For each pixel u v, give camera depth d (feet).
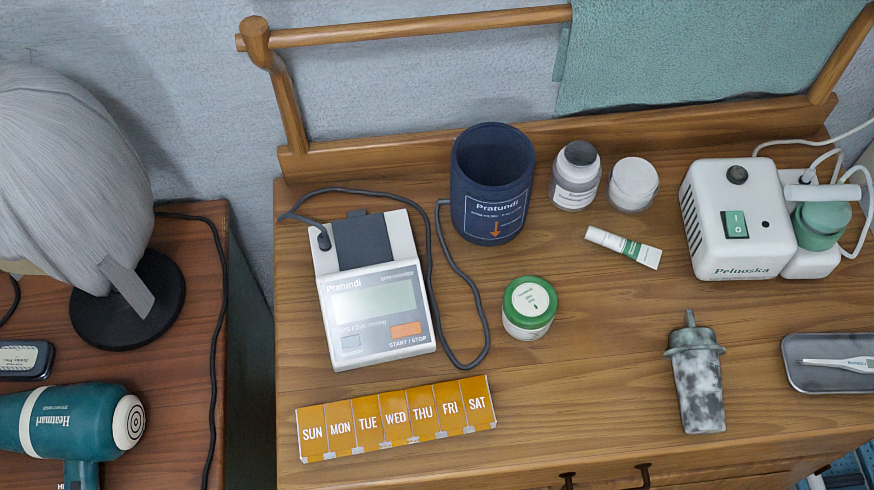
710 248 3.082
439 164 3.522
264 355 4.477
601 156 3.613
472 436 2.998
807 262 3.146
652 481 3.619
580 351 3.159
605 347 3.166
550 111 3.462
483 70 3.180
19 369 3.209
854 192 2.933
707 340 2.957
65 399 2.924
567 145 3.278
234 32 2.851
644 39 2.628
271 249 4.232
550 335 3.193
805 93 3.558
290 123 3.141
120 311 3.322
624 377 3.105
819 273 3.215
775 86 2.917
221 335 3.351
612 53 2.670
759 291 3.278
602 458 2.960
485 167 3.406
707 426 2.859
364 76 3.132
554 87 3.323
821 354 3.132
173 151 3.408
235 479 3.489
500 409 3.048
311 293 3.294
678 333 3.000
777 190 3.177
